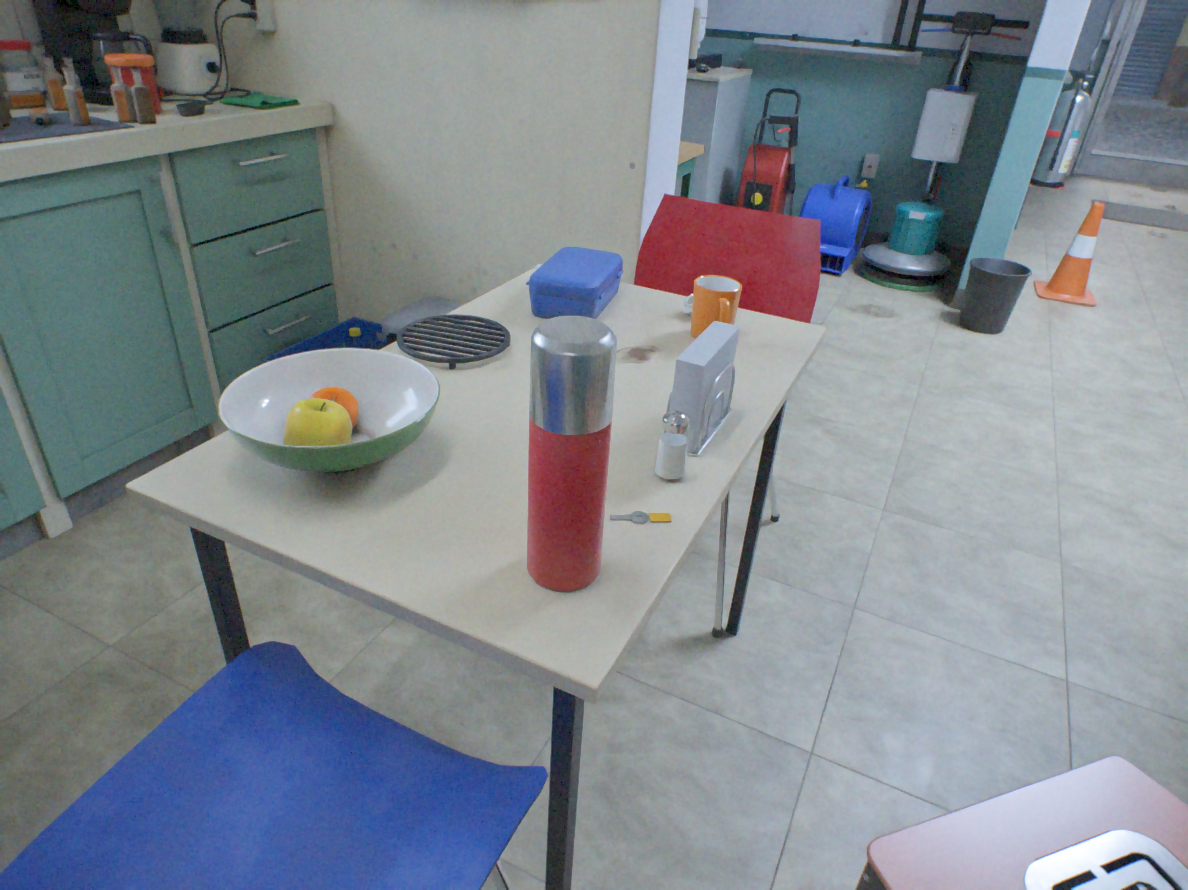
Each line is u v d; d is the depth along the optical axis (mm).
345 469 852
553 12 1867
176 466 912
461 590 759
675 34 1872
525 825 1336
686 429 910
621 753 1470
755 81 4312
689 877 1274
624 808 1373
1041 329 3502
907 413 2728
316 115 2232
